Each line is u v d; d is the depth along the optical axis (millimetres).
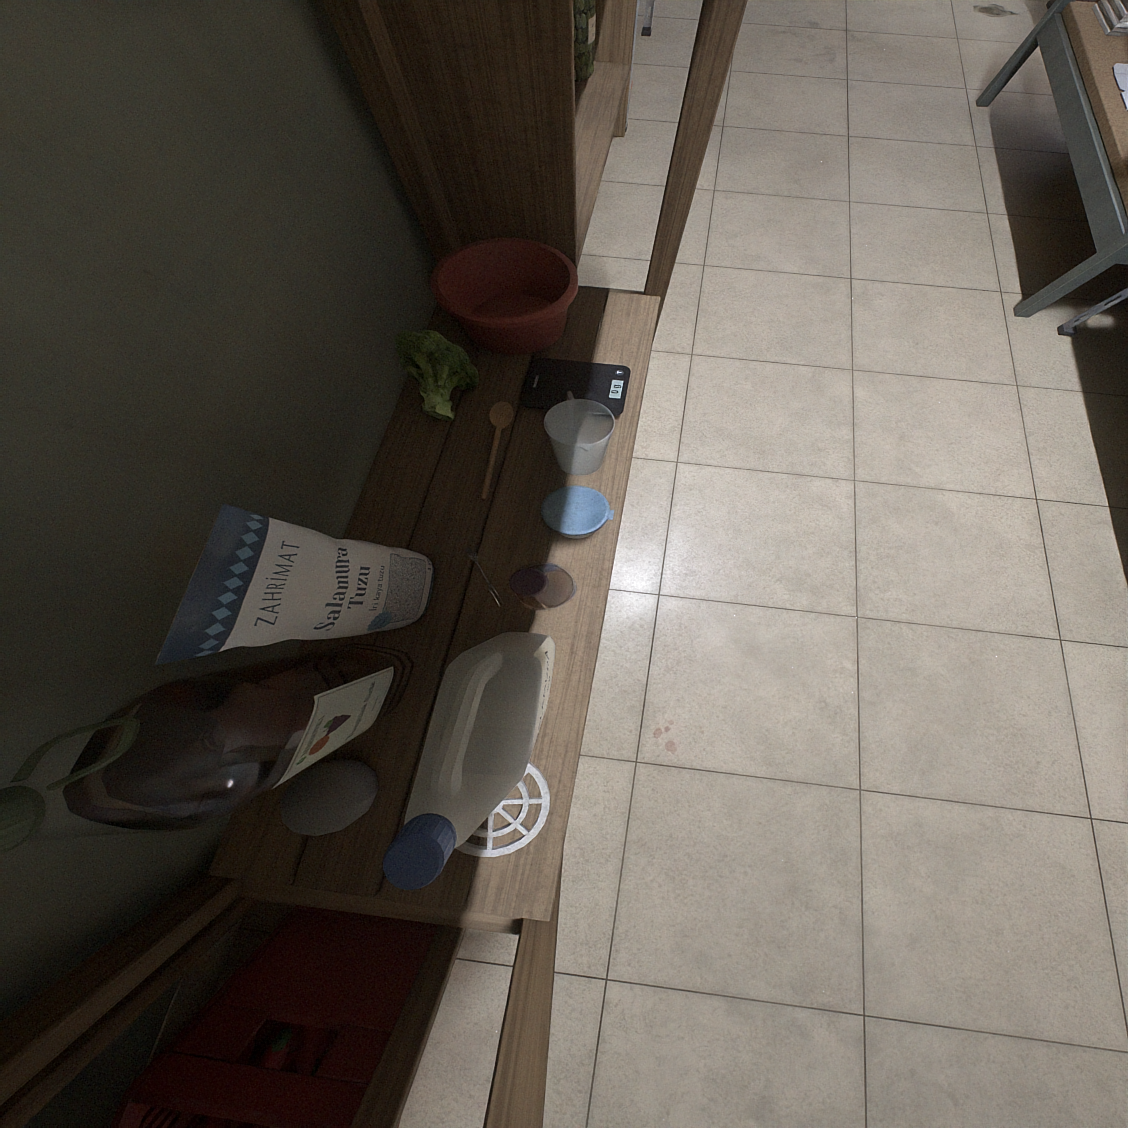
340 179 467
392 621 421
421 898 422
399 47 448
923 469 760
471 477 575
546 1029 317
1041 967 531
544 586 247
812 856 568
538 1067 291
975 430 787
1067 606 681
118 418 303
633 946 535
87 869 342
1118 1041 509
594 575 532
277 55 368
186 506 365
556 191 589
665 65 1162
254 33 345
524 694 294
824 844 572
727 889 555
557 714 479
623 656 650
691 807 585
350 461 585
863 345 851
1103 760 608
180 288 327
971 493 745
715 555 704
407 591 448
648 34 1203
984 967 531
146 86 282
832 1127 483
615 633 662
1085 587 691
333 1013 410
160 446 335
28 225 241
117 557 320
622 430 601
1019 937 541
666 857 566
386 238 568
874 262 925
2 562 258
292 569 289
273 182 387
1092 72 831
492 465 570
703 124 436
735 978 526
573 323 663
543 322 574
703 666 647
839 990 523
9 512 256
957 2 1280
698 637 661
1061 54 895
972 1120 486
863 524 725
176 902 393
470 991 520
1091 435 786
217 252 349
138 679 353
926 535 719
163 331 321
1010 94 1130
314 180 432
